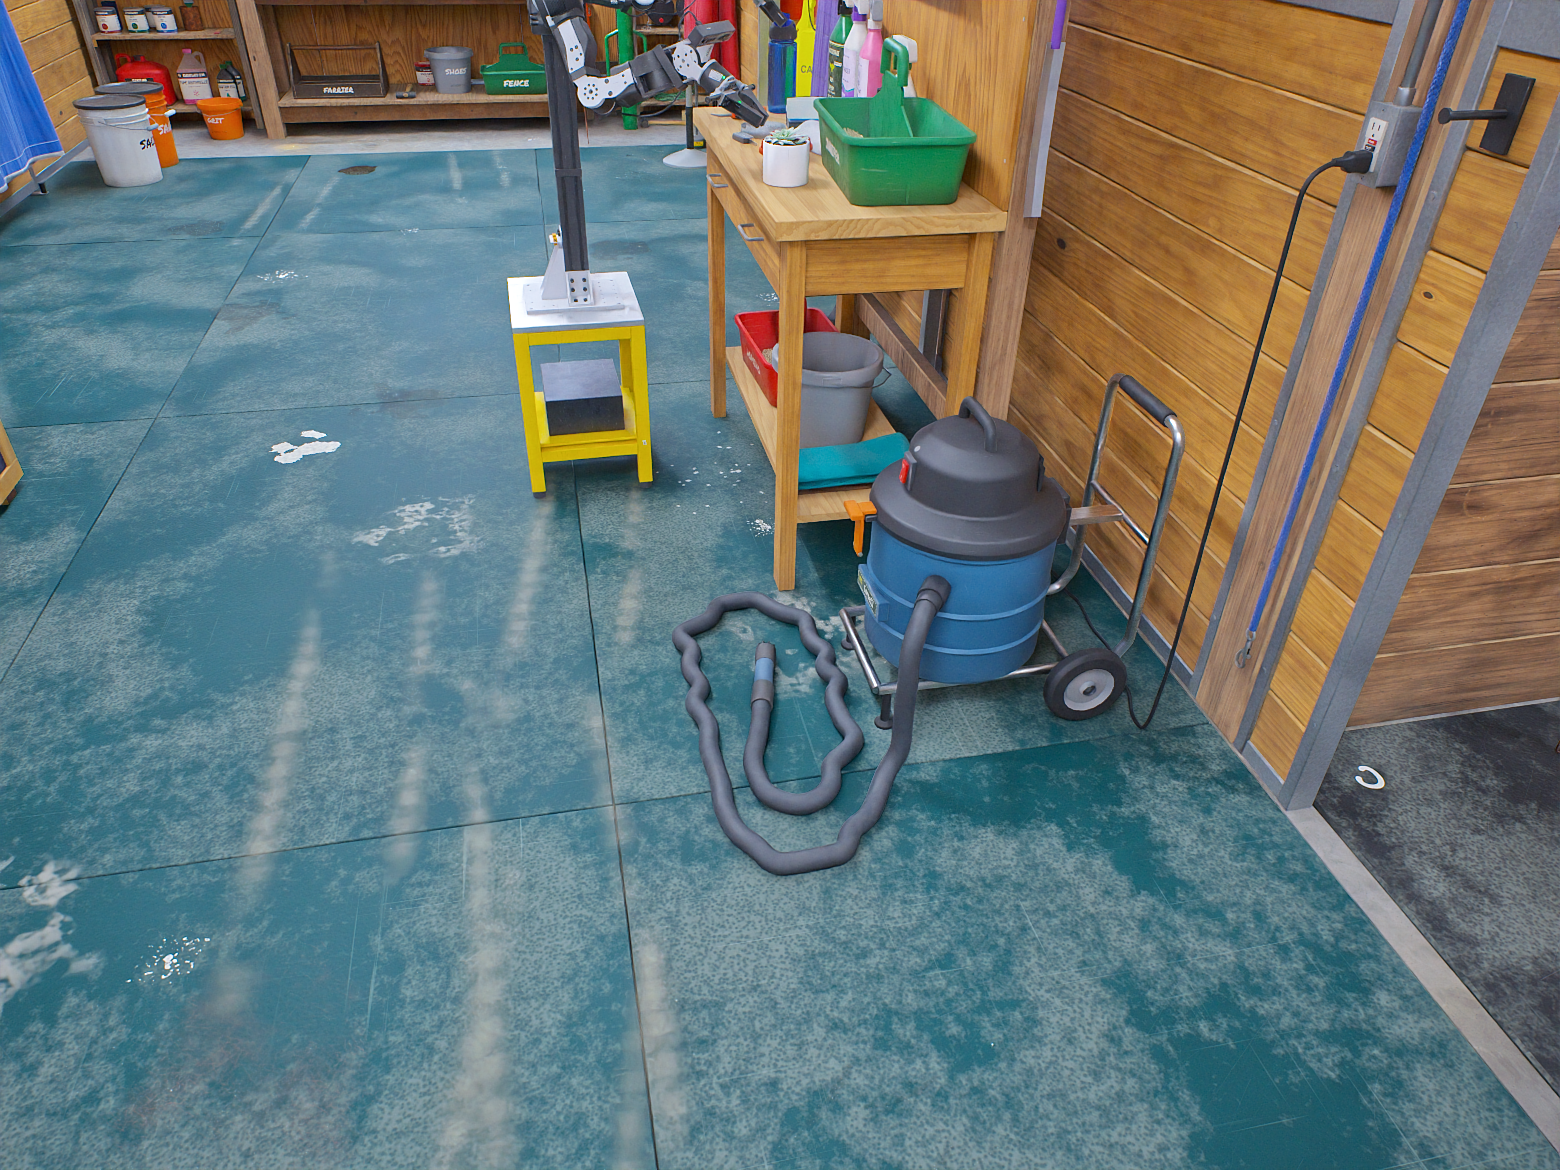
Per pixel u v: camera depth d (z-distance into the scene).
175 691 2.188
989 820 1.939
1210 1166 1.435
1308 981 1.674
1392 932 1.753
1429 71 1.484
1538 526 1.946
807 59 4.620
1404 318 1.588
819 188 2.201
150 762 2.020
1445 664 2.113
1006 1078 1.532
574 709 2.166
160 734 2.083
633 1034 1.578
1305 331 1.787
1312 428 1.789
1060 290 2.640
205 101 6.113
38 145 4.781
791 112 2.683
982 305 2.219
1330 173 1.706
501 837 1.884
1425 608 2.007
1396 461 1.632
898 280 2.183
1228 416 2.031
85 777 1.985
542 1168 1.416
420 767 2.023
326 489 2.875
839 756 2.017
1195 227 2.083
